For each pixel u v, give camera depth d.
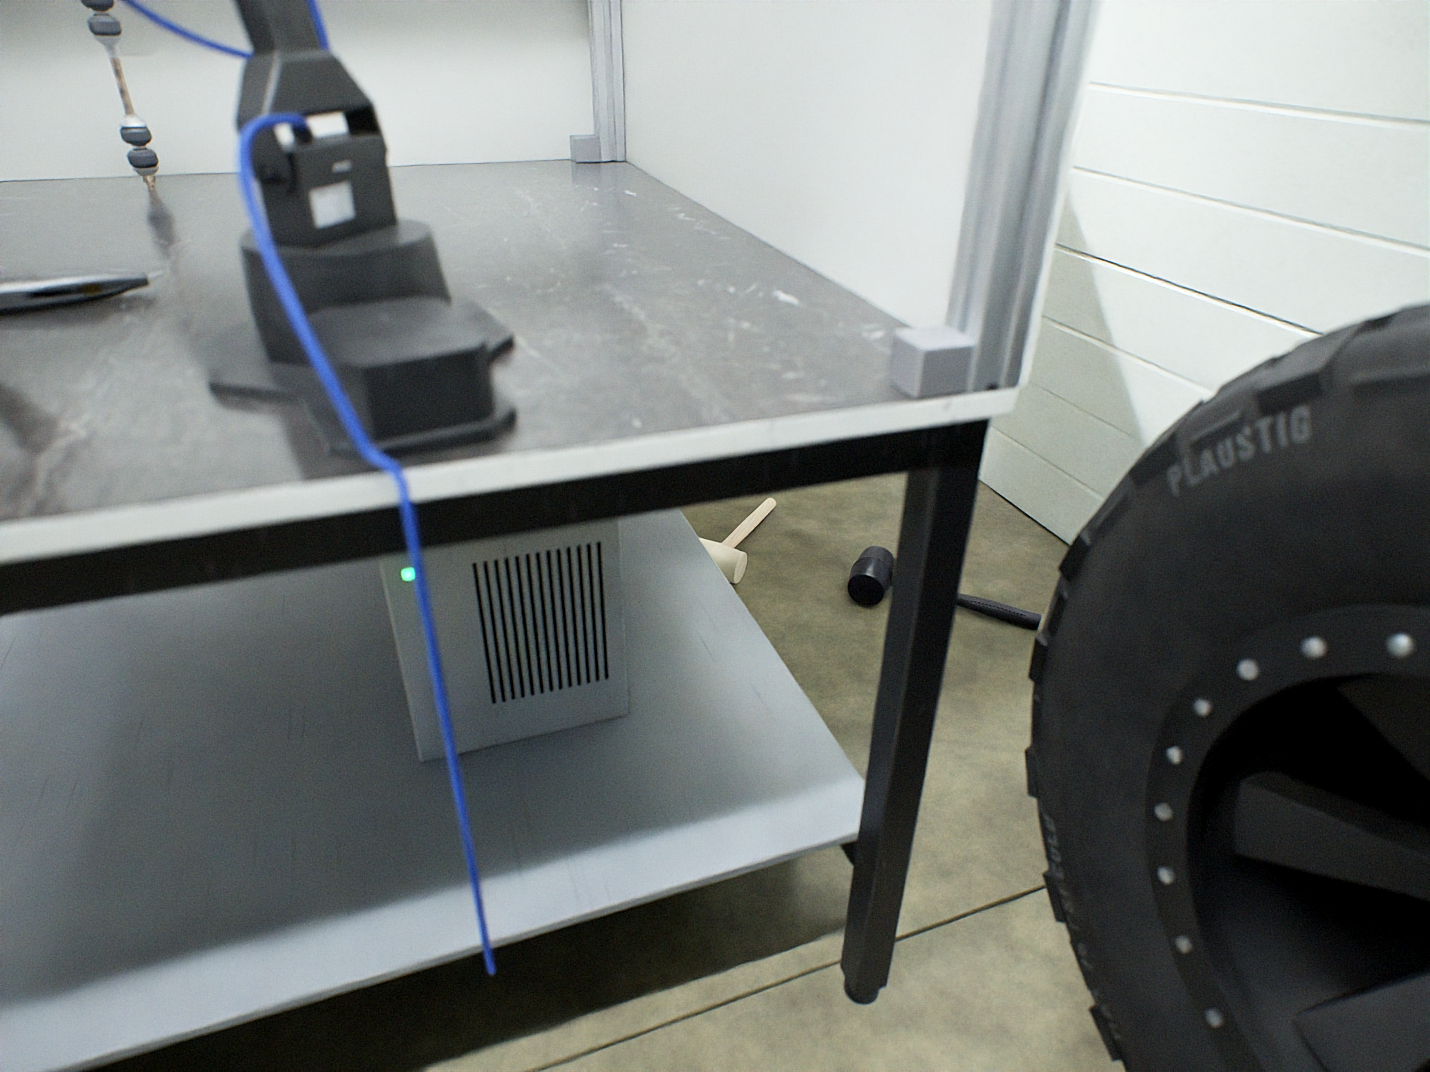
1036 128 0.536
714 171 1.079
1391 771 0.866
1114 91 1.496
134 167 1.142
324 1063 0.910
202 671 1.072
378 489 0.495
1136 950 0.800
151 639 1.123
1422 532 0.513
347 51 1.266
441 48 1.303
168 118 1.233
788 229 0.915
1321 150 1.198
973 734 1.333
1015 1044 0.937
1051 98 0.523
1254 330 1.334
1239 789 0.737
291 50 0.556
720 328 0.716
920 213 0.692
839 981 0.994
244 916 0.790
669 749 0.973
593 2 1.307
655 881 0.827
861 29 0.727
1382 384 0.519
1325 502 0.560
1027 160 0.535
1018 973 1.006
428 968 1.000
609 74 1.368
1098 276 1.597
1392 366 0.519
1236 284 1.349
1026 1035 0.946
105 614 1.166
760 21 0.897
